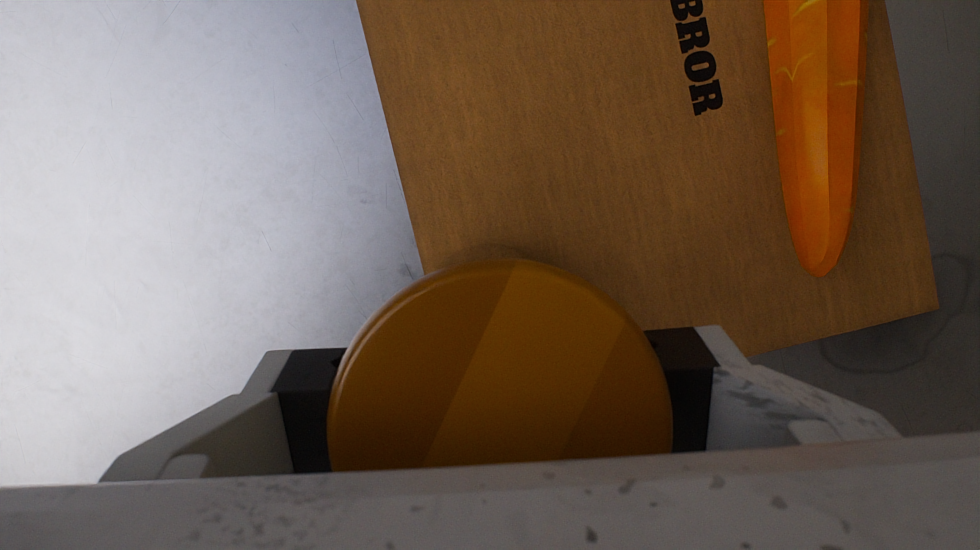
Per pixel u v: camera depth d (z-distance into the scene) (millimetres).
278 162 210
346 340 216
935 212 215
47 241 212
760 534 57
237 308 215
